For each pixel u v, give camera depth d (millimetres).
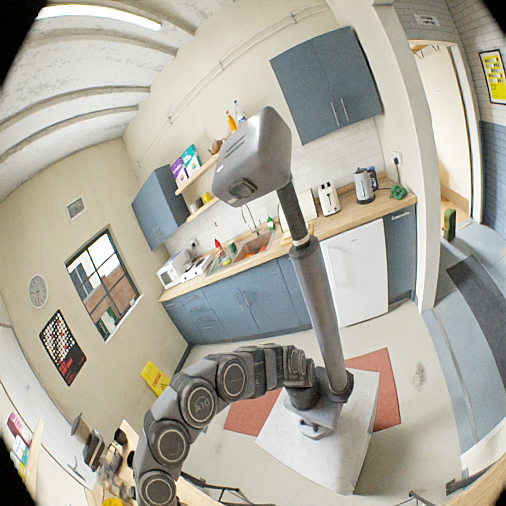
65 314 961
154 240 2218
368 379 528
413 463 478
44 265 753
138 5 429
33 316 523
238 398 206
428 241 927
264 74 1353
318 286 273
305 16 946
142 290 2098
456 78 625
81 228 1301
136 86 1330
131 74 1096
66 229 1083
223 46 1257
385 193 1221
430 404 656
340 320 1592
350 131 1397
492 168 615
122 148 1956
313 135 1267
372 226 1152
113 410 1204
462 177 1264
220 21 1105
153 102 1646
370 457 705
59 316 876
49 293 788
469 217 1287
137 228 2174
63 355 816
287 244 1428
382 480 539
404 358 1046
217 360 216
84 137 1140
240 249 1969
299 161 1668
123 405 1355
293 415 581
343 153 1512
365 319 1516
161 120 1751
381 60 688
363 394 499
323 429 452
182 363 2423
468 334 681
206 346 2551
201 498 325
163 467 109
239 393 209
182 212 2119
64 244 1049
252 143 151
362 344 1401
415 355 990
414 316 1220
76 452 375
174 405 148
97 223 1540
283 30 1089
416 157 798
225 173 179
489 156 614
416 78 523
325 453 416
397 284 1310
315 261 259
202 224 2276
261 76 1368
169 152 1934
